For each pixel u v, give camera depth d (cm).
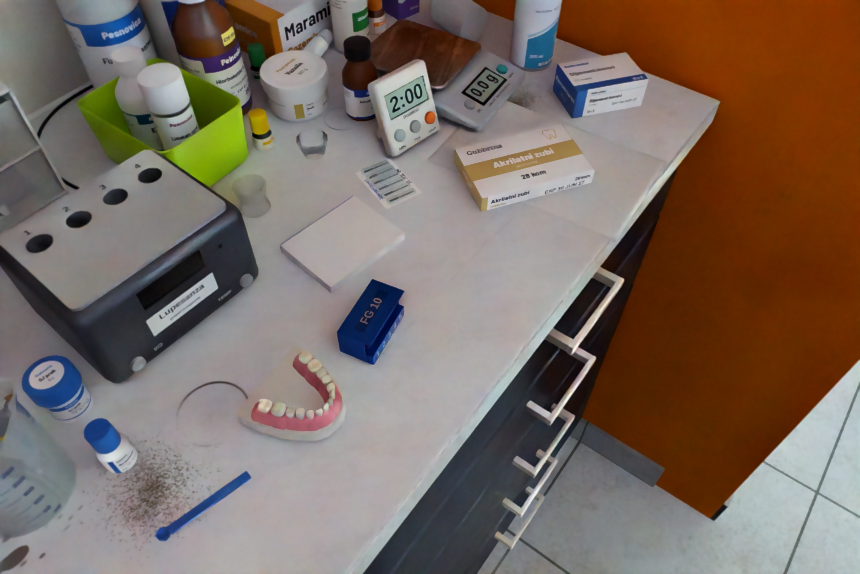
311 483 47.7
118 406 51.3
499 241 62.3
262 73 70.7
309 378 50.5
